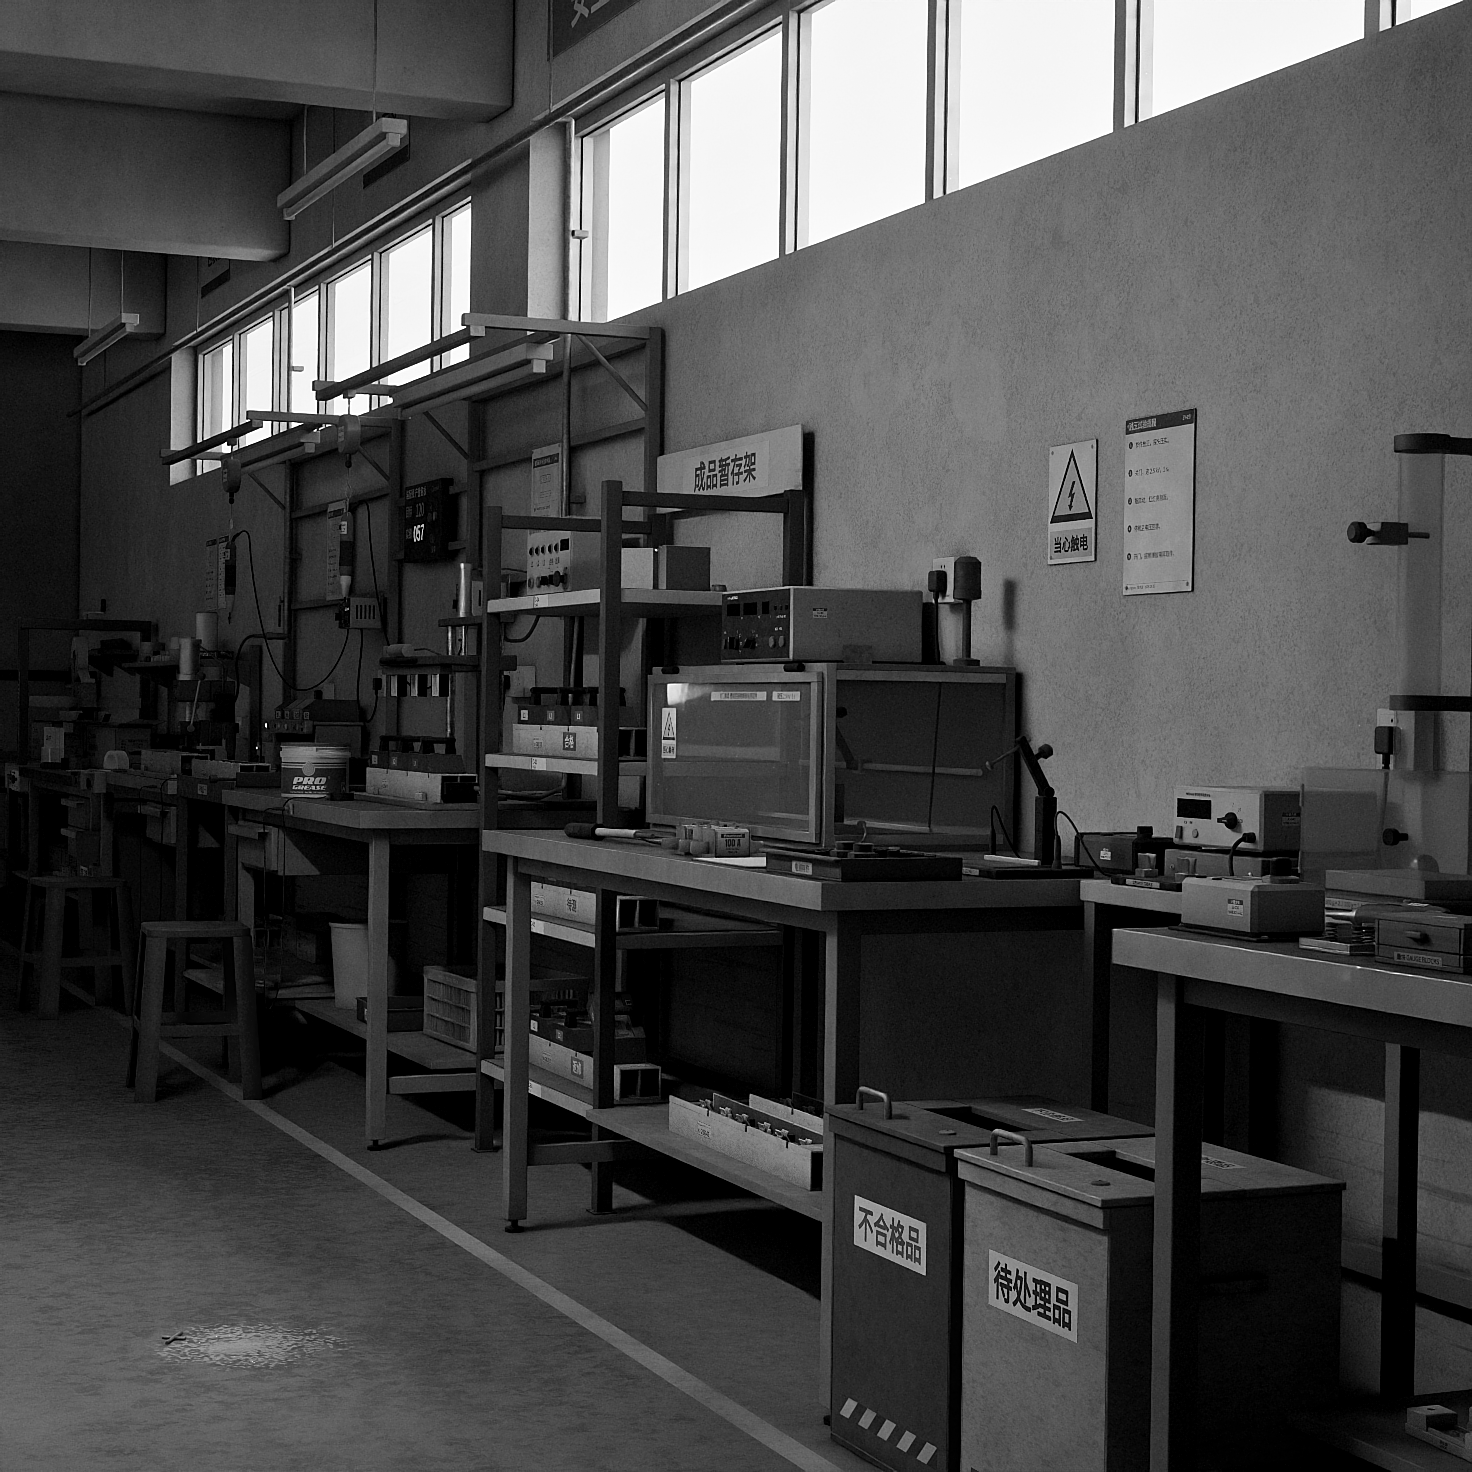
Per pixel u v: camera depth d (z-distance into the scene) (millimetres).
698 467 6092
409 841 6176
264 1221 5289
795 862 3941
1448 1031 2561
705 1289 4726
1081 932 4557
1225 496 4161
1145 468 4372
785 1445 3728
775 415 5781
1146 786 4368
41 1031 8273
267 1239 5111
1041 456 4700
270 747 9314
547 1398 3965
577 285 7378
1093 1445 3098
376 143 7131
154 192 9772
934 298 5088
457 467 7965
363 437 8808
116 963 8703
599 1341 4326
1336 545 3892
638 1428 3807
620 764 5420
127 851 9697
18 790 11762
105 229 9703
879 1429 3619
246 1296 4618
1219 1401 3132
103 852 9537
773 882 3927
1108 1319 3070
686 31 5983
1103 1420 3078
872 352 5337
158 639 12323
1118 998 4443
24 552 14328
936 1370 3466
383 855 6142
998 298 4852
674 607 5645
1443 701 3407
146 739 11083
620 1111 5243
